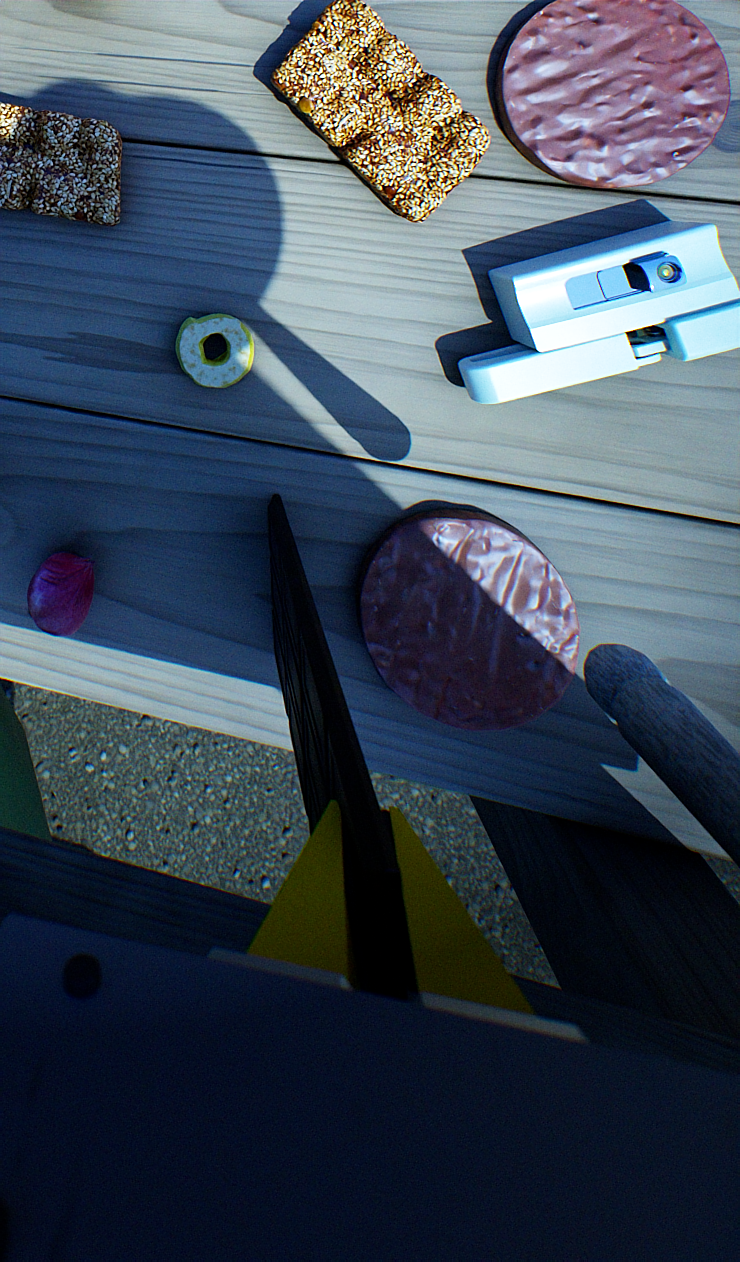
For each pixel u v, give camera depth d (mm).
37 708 1218
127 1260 71
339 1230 72
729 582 273
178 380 314
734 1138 79
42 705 1217
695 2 286
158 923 211
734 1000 224
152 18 325
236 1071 89
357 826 148
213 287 313
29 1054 93
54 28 333
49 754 1210
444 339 295
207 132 318
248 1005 98
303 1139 81
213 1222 74
